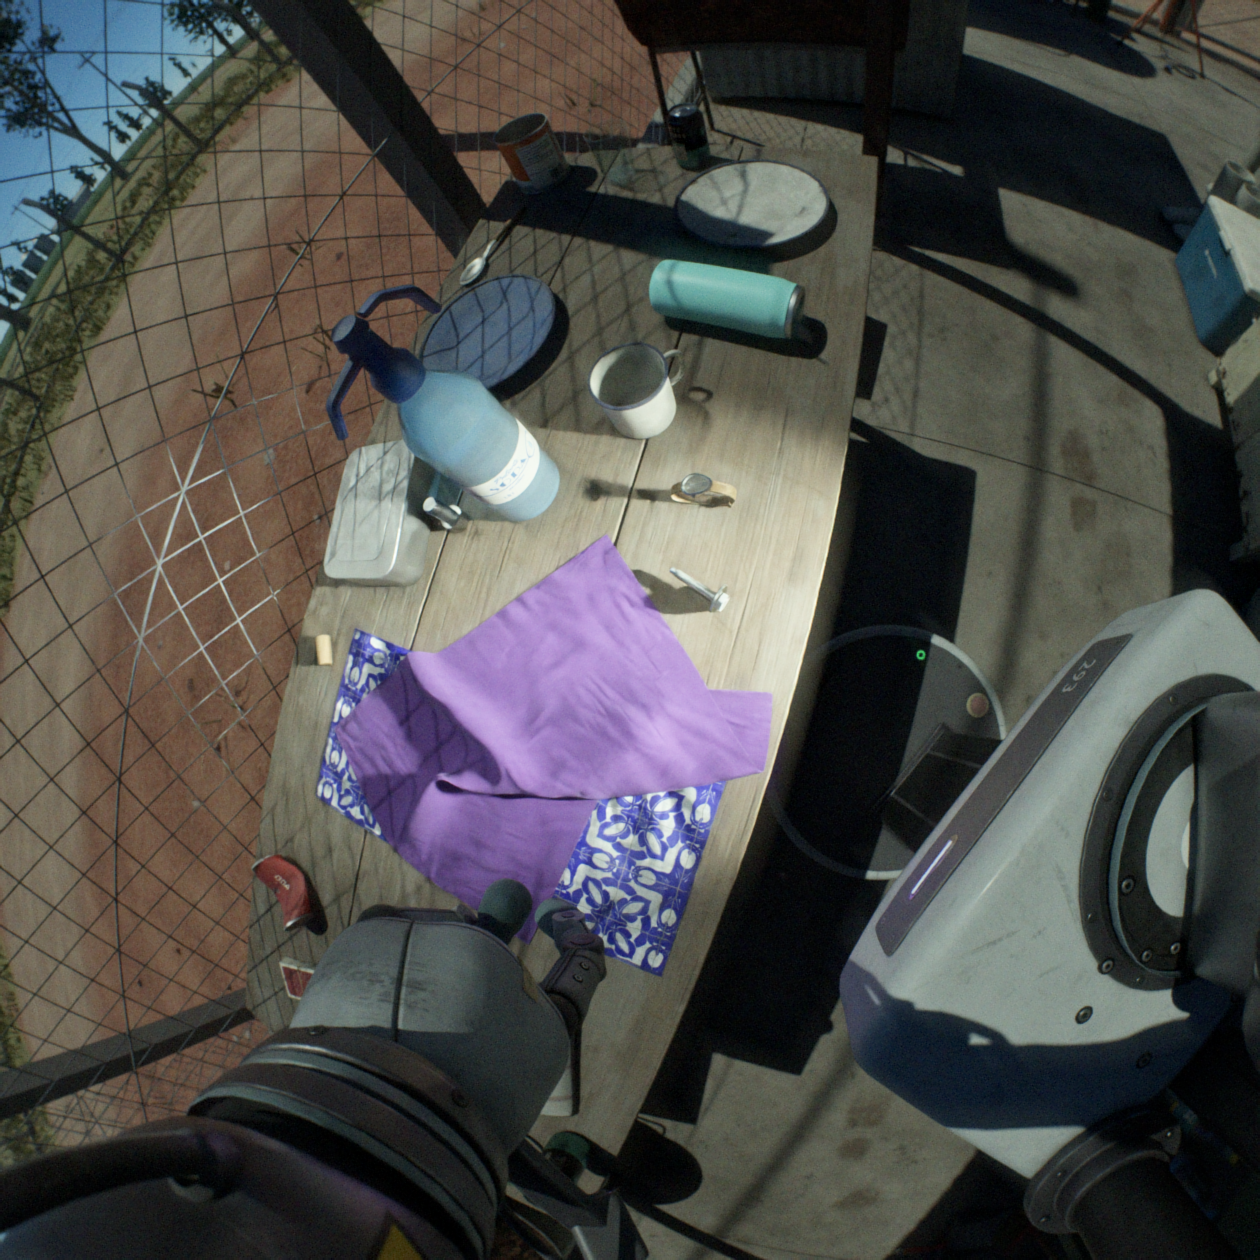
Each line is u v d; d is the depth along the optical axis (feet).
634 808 1.644
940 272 4.146
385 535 1.864
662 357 1.637
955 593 3.670
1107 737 0.481
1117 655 0.549
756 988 3.485
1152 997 0.368
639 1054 1.459
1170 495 3.166
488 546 1.979
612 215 2.189
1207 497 3.020
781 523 1.692
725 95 5.271
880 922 0.661
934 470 3.877
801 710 3.114
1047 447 3.609
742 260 1.935
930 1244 2.202
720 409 1.828
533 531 1.937
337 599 2.161
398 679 1.971
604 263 2.126
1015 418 3.732
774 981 3.462
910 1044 0.470
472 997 0.300
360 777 1.951
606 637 1.777
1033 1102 0.385
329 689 2.085
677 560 1.765
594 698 1.742
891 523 3.909
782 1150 3.022
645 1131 3.377
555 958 1.610
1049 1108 0.372
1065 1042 0.399
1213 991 0.325
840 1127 2.956
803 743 3.076
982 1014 0.452
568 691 1.778
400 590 2.063
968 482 3.777
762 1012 3.424
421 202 2.601
